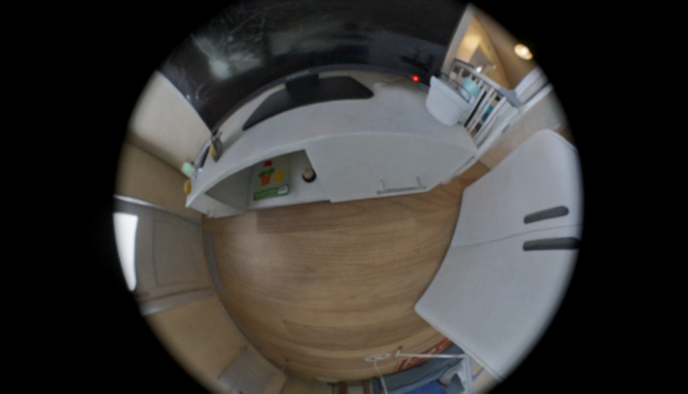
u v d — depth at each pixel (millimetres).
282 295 503
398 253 568
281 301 491
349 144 218
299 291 517
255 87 118
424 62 69
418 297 497
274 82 139
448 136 187
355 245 580
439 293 373
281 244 576
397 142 219
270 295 495
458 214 608
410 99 215
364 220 607
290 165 590
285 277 534
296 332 416
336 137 180
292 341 365
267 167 574
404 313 471
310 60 105
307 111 193
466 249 382
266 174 564
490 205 284
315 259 563
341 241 584
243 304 426
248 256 549
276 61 63
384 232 593
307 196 552
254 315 409
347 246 579
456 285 297
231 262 523
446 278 408
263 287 505
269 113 189
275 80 134
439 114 172
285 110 192
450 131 193
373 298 512
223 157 180
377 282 535
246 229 588
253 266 536
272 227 595
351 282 536
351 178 359
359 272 549
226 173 176
